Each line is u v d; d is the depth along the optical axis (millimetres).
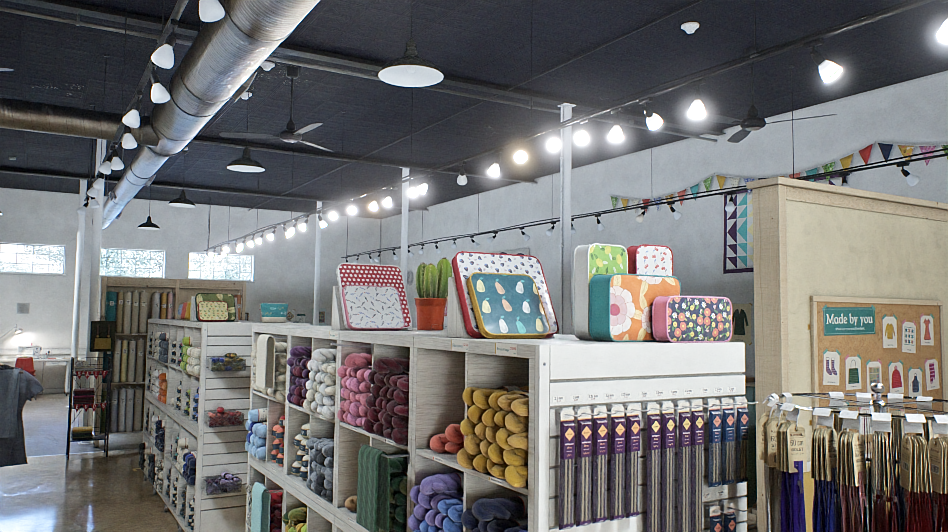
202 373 5276
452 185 14340
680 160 10470
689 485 2174
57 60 7463
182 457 5579
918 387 4355
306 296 18349
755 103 8646
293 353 3603
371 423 2815
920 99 7642
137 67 7646
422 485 2348
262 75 7853
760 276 3877
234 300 6192
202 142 10544
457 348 2303
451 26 6458
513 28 6486
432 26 6464
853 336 4067
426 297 3728
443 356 2595
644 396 2105
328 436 3510
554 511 1927
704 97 8436
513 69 7562
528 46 6913
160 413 6805
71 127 6713
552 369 1949
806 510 3795
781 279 3779
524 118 9426
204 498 5236
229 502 5320
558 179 12913
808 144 8734
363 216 19031
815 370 3875
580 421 1941
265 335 3877
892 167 7859
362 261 19147
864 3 5885
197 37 5023
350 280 3464
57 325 15610
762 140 9294
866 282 4181
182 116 6182
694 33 6548
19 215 15376
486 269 2516
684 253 10322
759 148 9327
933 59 7122
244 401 5412
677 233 10453
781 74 7612
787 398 2211
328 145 11072
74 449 9281
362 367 3100
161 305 9953
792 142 8921
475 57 7225
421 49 7026
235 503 5340
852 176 8241
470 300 2424
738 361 2309
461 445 2362
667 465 2083
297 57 7288
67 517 6221
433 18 6289
